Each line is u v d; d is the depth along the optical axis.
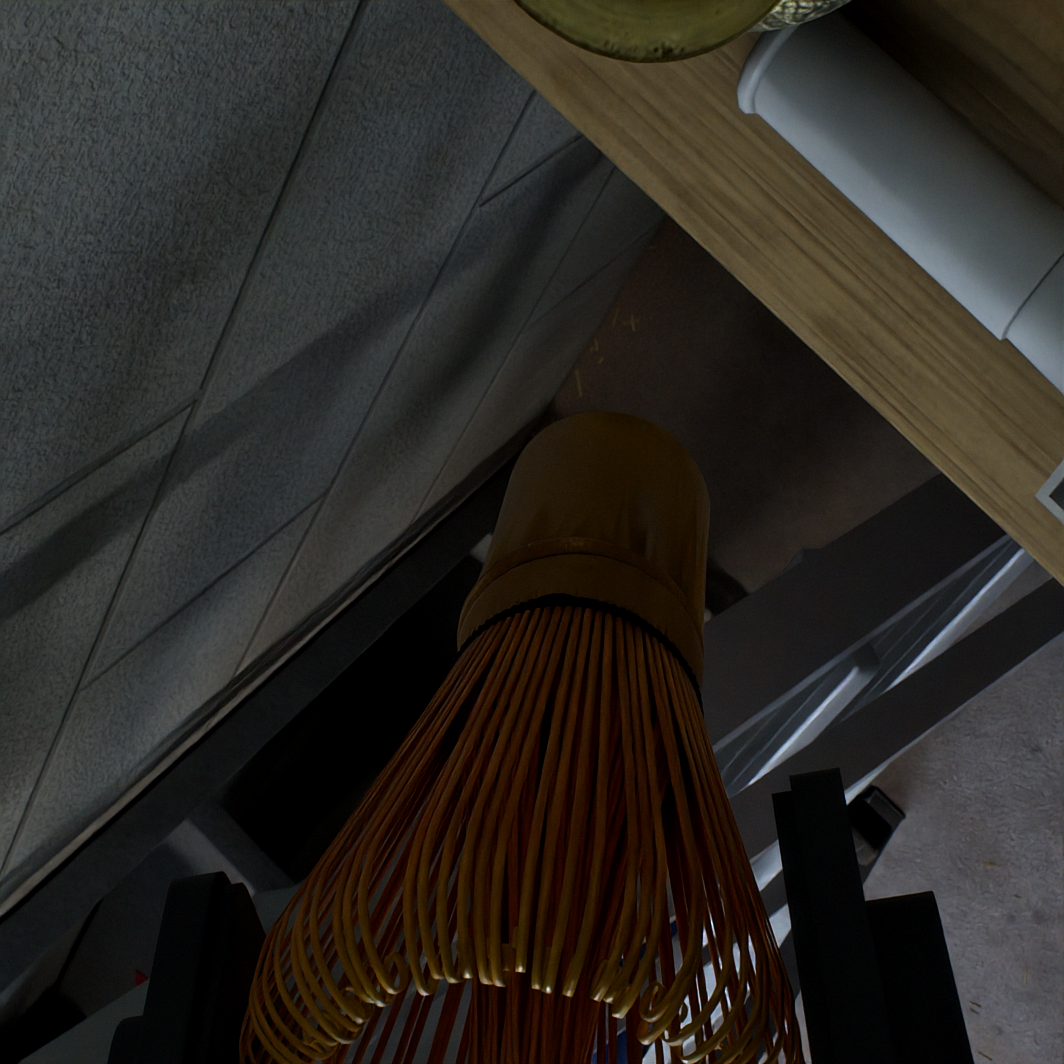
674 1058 0.195
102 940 1.513
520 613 0.204
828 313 0.499
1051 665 1.548
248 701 1.448
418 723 0.194
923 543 1.119
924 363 0.490
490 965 0.156
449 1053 0.816
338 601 1.507
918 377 0.493
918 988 0.160
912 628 1.307
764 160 0.490
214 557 1.077
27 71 0.529
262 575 1.213
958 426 0.492
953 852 1.697
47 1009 1.626
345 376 1.048
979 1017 1.770
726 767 1.169
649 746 0.178
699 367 1.615
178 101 0.624
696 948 0.153
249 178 0.725
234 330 0.833
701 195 0.505
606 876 0.184
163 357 0.780
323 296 0.910
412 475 1.408
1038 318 0.423
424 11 0.761
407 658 1.822
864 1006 0.151
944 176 0.428
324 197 0.813
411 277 1.022
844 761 1.026
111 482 0.834
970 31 0.443
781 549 1.653
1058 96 0.438
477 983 0.177
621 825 0.190
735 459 1.637
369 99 0.777
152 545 0.955
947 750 1.649
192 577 1.066
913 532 1.121
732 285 1.558
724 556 1.694
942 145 0.429
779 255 0.500
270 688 1.465
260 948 0.185
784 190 0.490
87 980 1.558
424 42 0.785
